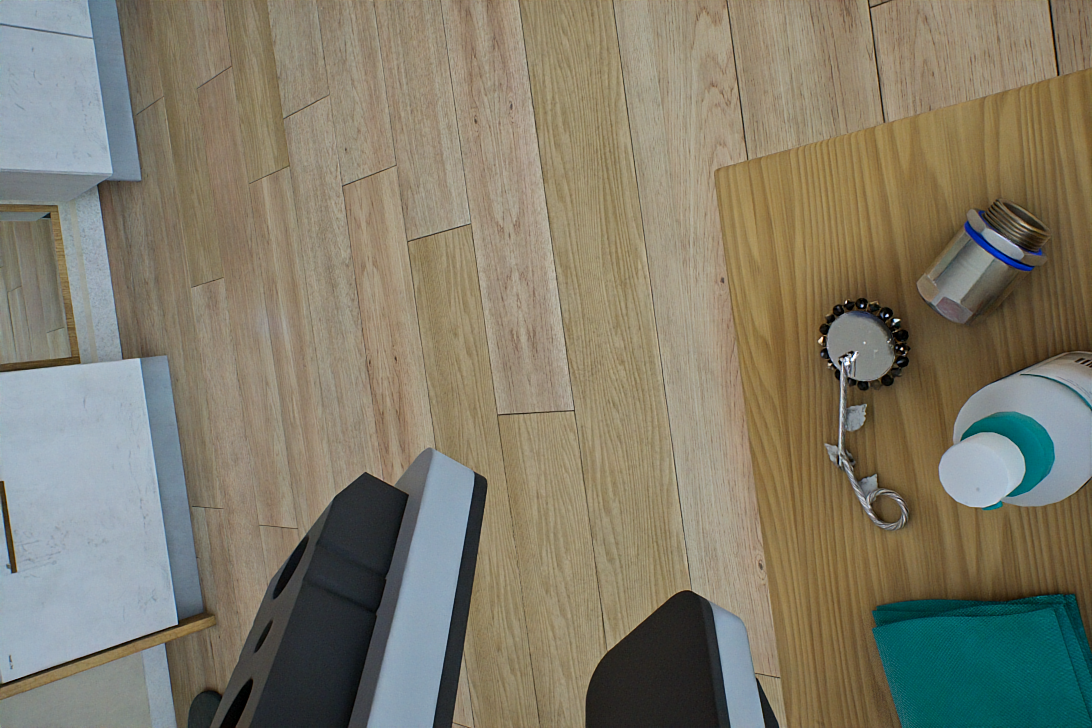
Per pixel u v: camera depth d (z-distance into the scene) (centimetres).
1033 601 36.1
